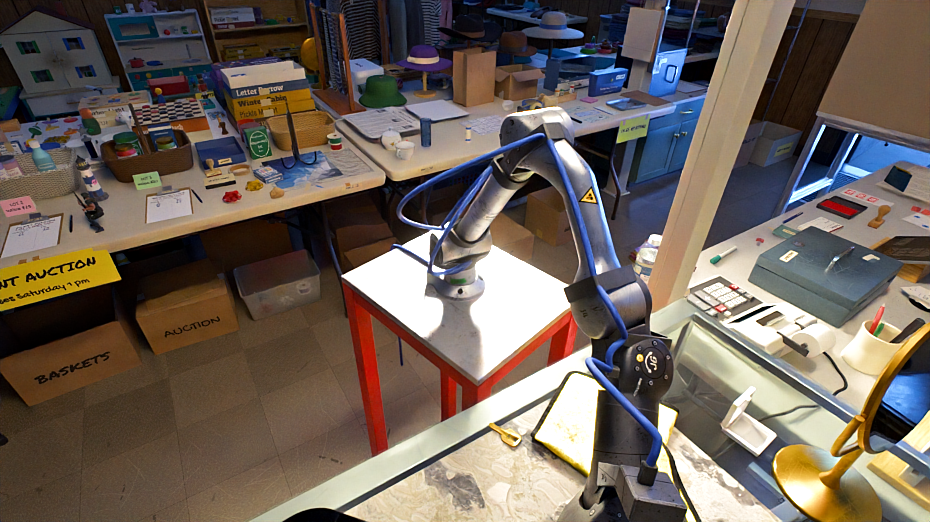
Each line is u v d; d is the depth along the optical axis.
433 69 2.636
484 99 2.689
